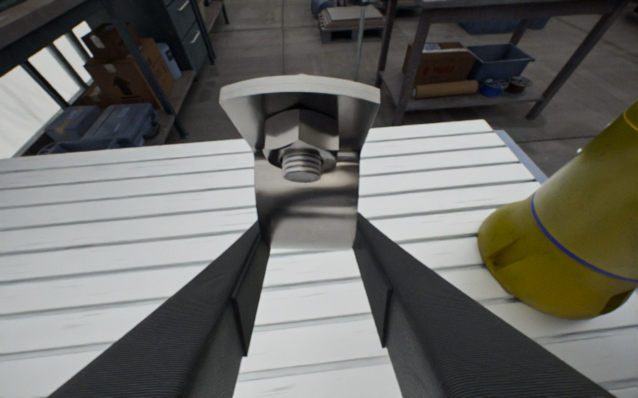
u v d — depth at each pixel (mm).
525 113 1900
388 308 61
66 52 2011
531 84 1681
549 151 1630
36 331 357
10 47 745
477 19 1276
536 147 1657
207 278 63
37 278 411
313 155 58
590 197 260
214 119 1943
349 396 304
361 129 63
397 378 57
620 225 244
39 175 557
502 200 484
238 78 2355
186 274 405
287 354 333
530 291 346
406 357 51
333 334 346
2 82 1561
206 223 466
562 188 293
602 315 354
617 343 332
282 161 63
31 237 456
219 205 492
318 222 85
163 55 1803
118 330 356
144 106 1511
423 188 508
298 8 3671
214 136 1809
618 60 2409
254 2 3916
